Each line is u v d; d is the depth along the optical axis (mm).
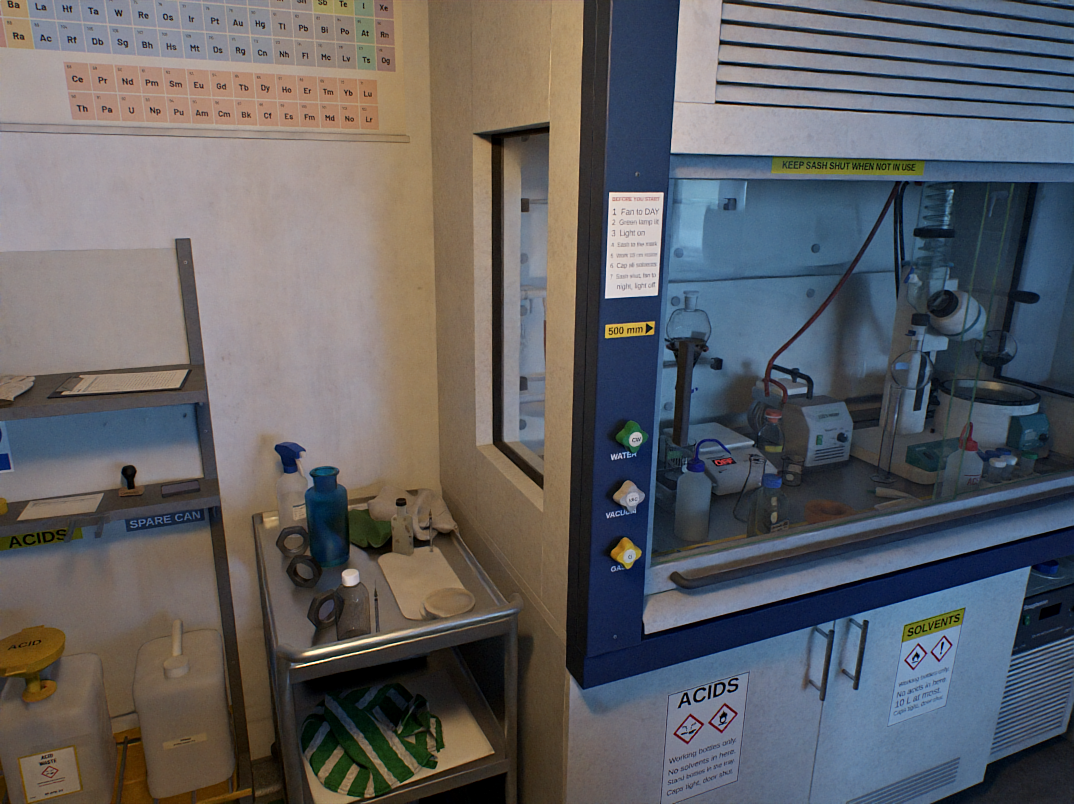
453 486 1927
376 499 1853
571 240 1160
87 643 1784
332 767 1480
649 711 1448
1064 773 2179
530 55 1229
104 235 1589
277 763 2084
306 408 1855
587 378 1157
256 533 1720
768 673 1554
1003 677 1912
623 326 1122
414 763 1487
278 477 1873
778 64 1107
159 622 1837
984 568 1661
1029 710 2135
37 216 1534
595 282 1101
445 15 1606
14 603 1697
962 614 1767
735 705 1540
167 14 1528
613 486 1195
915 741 1833
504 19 1314
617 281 1098
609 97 1018
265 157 1669
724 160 1166
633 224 1083
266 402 1813
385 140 1753
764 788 1651
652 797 1517
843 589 1494
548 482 1343
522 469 1571
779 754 1640
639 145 1054
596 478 1178
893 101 1223
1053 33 1311
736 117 1105
